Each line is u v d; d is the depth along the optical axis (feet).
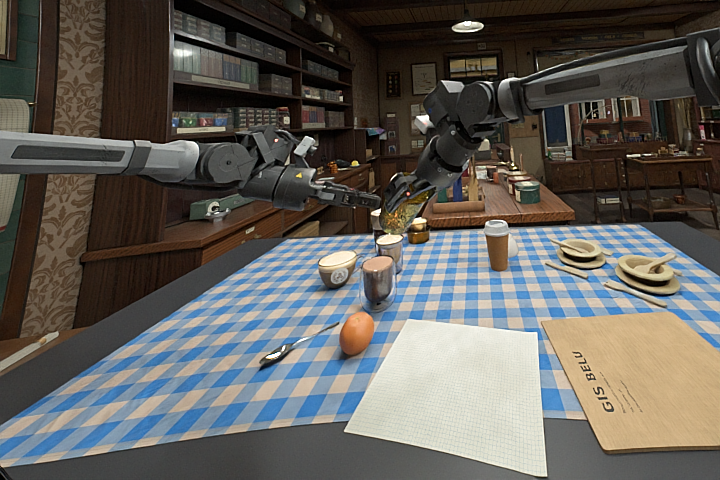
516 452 1.301
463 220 4.159
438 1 11.787
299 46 7.986
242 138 1.682
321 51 9.205
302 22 8.526
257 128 1.640
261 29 6.521
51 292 4.092
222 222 4.954
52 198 4.084
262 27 6.548
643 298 2.194
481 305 2.216
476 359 1.738
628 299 2.206
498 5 13.560
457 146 1.424
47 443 1.637
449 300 2.302
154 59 4.565
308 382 1.698
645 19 17.007
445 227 4.220
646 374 1.605
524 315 2.080
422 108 18.004
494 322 2.028
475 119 1.303
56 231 4.114
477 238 3.469
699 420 1.407
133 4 4.651
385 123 16.672
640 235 3.288
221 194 6.254
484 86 1.290
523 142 17.697
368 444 1.374
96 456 1.532
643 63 0.880
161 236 4.353
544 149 17.590
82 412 1.769
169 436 1.548
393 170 13.534
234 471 1.360
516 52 18.211
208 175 1.368
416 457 1.310
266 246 3.681
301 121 8.040
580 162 16.036
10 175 3.557
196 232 4.570
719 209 12.589
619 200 11.329
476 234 3.593
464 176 6.169
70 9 4.346
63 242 4.170
